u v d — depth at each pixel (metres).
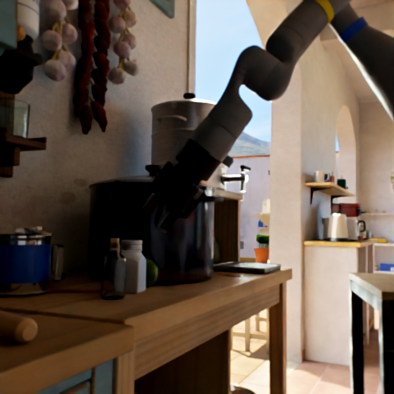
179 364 1.074
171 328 0.778
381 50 0.963
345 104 5.822
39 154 1.089
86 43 1.188
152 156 1.383
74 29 1.127
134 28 1.464
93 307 0.698
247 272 1.237
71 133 1.190
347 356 3.465
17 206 1.029
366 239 4.427
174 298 0.792
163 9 1.601
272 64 0.803
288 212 3.612
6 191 1.002
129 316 0.632
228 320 1.014
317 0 0.877
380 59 0.964
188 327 0.836
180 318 0.753
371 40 0.974
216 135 0.811
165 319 0.708
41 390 0.464
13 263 0.786
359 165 7.226
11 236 0.787
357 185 6.958
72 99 1.196
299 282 3.549
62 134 1.160
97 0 1.265
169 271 0.965
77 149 1.210
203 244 1.023
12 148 0.896
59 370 0.456
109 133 1.337
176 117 1.284
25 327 0.481
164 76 1.635
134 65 1.352
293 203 3.600
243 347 3.901
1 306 0.704
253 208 7.920
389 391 0.846
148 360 0.711
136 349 0.681
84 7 1.192
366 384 3.075
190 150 0.820
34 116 1.077
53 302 0.740
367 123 7.223
